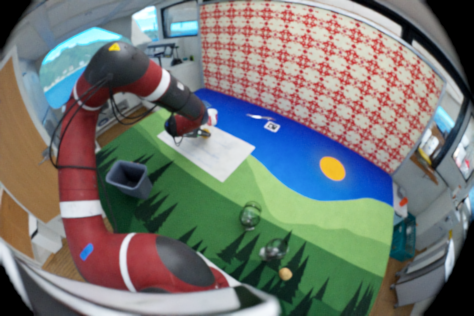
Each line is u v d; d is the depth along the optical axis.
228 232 0.586
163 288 0.152
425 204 0.752
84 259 0.156
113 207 0.627
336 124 0.899
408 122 0.488
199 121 0.560
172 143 0.936
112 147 0.921
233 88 1.293
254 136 0.978
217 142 0.939
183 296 0.116
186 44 1.819
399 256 0.745
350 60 0.593
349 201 0.647
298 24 0.647
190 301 0.084
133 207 0.640
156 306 0.062
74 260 0.150
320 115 0.947
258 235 0.575
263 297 0.060
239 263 0.499
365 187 0.694
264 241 0.557
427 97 0.295
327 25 0.544
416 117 0.423
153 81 0.291
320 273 0.436
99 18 1.101
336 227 0.565
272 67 0.958
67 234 0.165
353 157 0.859
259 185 0.738
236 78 1.206
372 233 0.503
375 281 0.325
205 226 0.602
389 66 0.429
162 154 0.874
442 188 0.472
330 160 0.842
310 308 0.338
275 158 0.854
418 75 0.290
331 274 0.423
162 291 0.148
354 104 0.733
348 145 0.913
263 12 0.708
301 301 0.368
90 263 0.157
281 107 1.121
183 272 0.203
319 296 0.367
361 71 0.584
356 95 0.691
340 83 0.724
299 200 0.676
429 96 0.278
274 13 0.676
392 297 0.456
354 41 0.502
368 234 0.505
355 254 0.456
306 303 0.358
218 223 0.612
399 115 0.525
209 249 0.537
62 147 0.200
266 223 0.609
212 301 0.077
